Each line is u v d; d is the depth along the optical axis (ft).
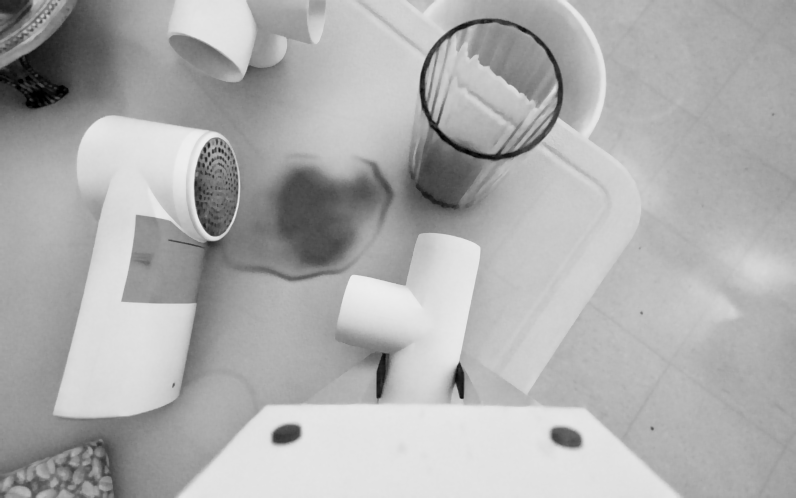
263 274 0.829
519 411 0.301
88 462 0.721
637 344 3.367
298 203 0.854
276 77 0.890
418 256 0.664
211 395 0.791
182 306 0.697
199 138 0.667
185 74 0.874
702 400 3.345
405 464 0.228
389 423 0.279
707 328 3.432
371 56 0.915
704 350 3.404
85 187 0.637
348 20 0.922
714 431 3.319
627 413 3.283
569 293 0.876
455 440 0.255
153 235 0.646
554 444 0.253
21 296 0.791
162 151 0.643
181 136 0.664
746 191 3.626
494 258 0.874
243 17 0.699
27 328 0.785
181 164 0.640
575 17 2.159
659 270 3.471
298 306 0.826
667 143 3.637
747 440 3.330
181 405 0.785
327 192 0.862
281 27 0.727
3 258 0.798
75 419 0.608
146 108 0.858
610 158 0.930
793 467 3.329
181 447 0.775
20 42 0.738
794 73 3.804
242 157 0.860
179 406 0.784
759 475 3.300
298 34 0.732
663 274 3.468
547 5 2.187
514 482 0.213
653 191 3.566
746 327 3.458
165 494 0.764
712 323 3.441
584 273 0.885
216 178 0.731
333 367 0.815
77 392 0.606
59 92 0.838
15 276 0.795
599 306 3.387
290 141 0.873
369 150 0.885
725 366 3.399
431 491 0.204
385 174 0.880
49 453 0.761
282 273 0.833
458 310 0.637
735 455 3.306
